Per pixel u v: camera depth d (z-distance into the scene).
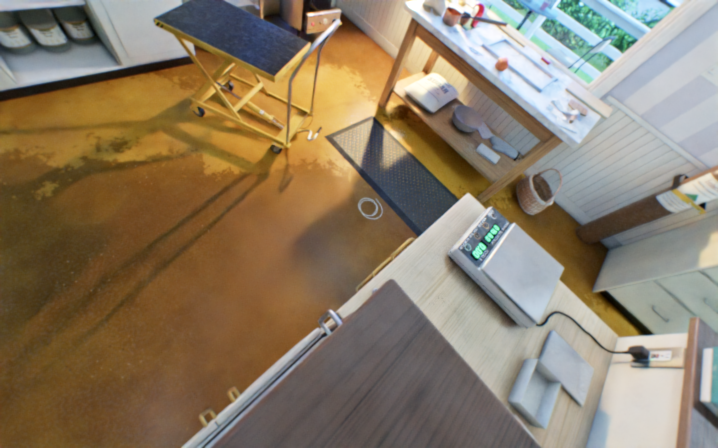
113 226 1.431
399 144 2.350
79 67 1.719
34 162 1.480
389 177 2.124
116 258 1.363
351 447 0.244
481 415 0.286
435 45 1.891
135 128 1.746
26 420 1.024
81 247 1.345
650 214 1.936
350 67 2.732
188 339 1.281
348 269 1.670
